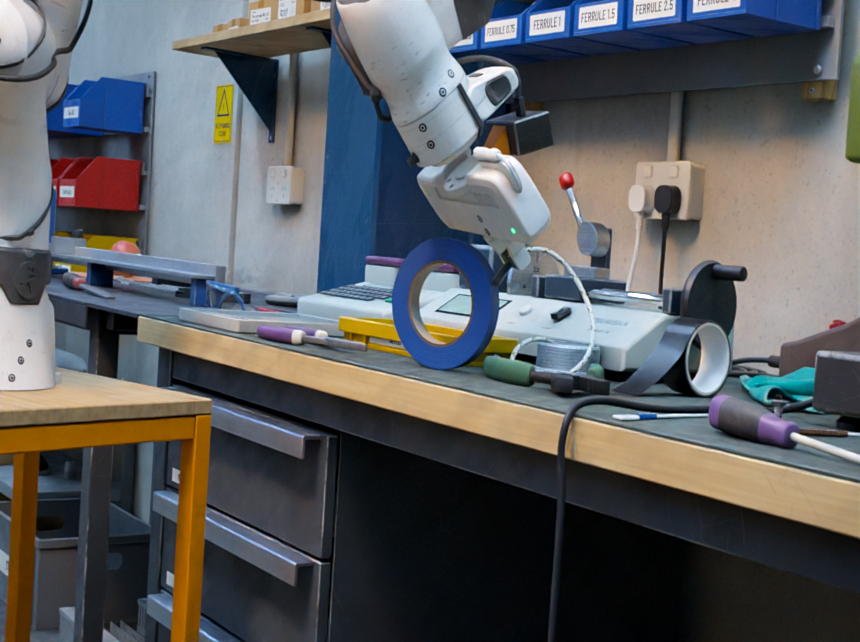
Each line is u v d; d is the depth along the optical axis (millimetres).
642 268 2059
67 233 3900
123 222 3849
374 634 1566
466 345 1399
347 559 1536
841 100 1755
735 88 1911
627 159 2095
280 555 1547
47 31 1494
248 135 3213
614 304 1703
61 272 3094
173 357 1886
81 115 3603
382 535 1563
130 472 3731
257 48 2941
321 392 1530
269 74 3091
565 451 1118
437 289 1918
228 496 1718
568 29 1917
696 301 1468
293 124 3001
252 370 1605
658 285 2029
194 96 3485
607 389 1238
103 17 4068
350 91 2250
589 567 1773
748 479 950
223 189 3320
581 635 1772
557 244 2232
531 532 1706
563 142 2227
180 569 1559
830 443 1057
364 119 2209
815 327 1779
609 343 1465
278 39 2783
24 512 1768
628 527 1813
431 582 1612
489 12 1389
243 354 1627
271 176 3019
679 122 1982
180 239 3530
